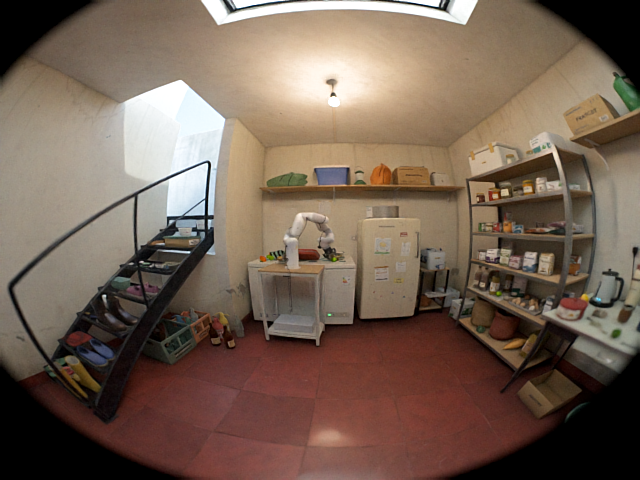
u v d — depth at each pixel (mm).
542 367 519
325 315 1924
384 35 669
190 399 634
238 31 617
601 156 429
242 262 2065
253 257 2367
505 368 711
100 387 342
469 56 689
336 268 1928
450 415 441
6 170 317
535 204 1139
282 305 1967
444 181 2290
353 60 970
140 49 537
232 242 1880
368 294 1944
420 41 668
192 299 1794
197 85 1144
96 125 947
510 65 618
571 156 623
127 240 1454
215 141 2830
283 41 764
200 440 279
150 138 1611
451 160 2472
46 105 416
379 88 1316
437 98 1345
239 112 1704
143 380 683
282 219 2692
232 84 1214
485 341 1080
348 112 1782
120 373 520
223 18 517
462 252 2334
